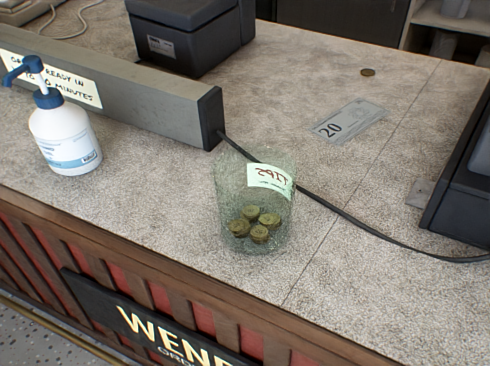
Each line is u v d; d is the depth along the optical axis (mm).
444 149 725
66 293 1147
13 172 703
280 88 854
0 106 824
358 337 508
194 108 670
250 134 760
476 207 540
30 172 703
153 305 900
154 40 860
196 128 701
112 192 670
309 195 654
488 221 546
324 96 833
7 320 1543
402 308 532
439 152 721
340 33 2171
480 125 604
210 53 868
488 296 542
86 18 1061
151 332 980
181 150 734
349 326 517
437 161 706
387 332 512
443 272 566
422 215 593
